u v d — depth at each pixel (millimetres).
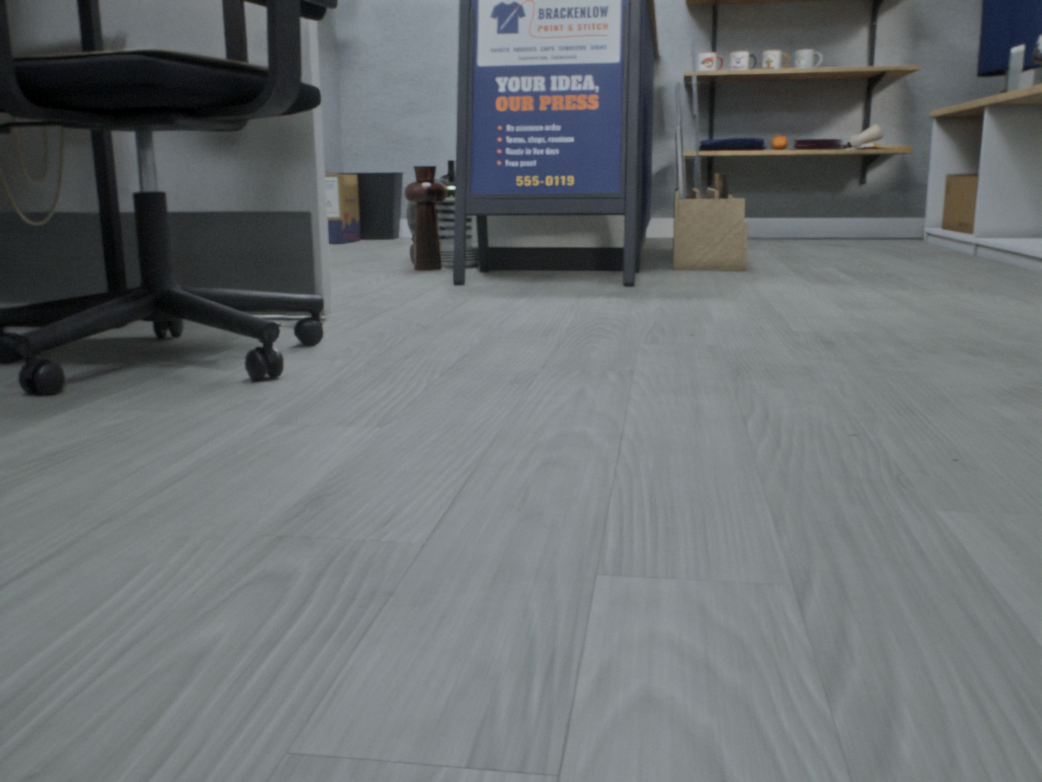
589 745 531
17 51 2126
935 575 751
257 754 526
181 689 593
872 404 1311
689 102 4756
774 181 4778
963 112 3903
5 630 674
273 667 619
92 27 1904
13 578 762
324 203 2106
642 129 3079
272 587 741
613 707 569
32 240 2221
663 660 623
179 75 1341
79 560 797
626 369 1564
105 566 784
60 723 557
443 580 751
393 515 896
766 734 540
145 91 1317
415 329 1997
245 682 601
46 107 1429
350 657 631
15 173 2192
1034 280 2799
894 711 562
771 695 580
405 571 768
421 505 923
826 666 614
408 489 971
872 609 694
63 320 1445
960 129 4207
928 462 1045
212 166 2101
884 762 513
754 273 3071
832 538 830
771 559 786
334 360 1664
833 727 546
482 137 2785
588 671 610
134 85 1300
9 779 506
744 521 872
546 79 2755
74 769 514
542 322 2077
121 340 1893
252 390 1433
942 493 944
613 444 1127
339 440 1155
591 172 2739
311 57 2012
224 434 1187
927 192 4683
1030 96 3114
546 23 2753
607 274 3082
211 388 1450
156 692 590
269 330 1474
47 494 965
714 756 520
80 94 1348
